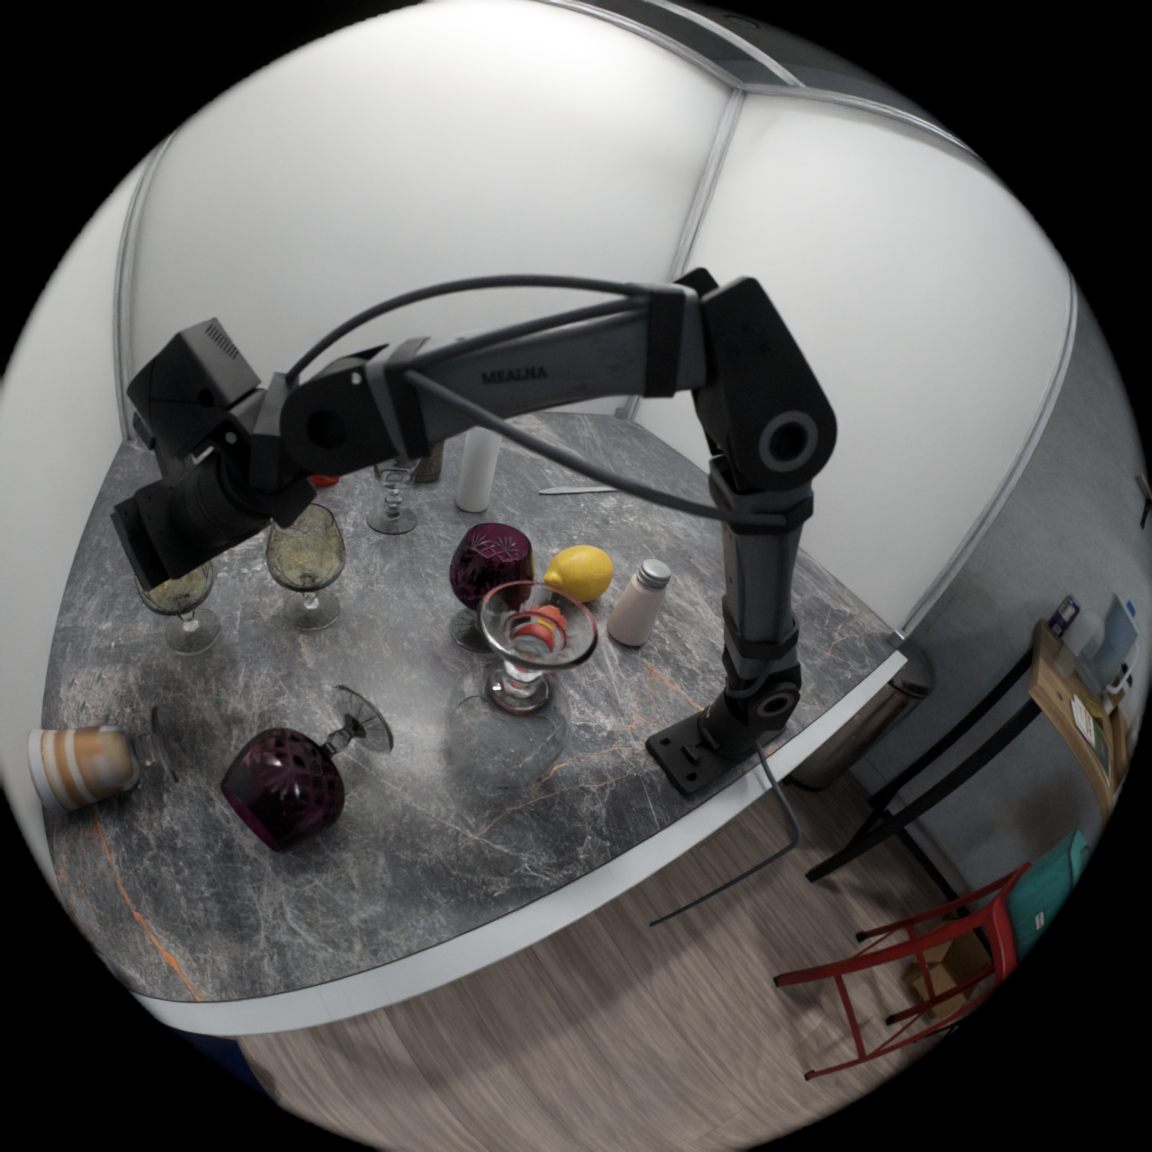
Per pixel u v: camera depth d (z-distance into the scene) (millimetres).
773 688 390
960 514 666
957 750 1166
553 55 547
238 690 389
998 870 970
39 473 305
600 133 732
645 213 922
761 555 302
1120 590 647
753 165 802
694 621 662
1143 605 539
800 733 544
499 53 509
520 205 792
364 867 310
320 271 697
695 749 462
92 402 465
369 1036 625
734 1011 811
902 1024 711
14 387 190
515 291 928
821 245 753
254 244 592
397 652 485
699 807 433
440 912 300
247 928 239
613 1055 702
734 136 805
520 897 326
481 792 390
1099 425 632
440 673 480
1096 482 692
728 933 986
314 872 293
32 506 291
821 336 822
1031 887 423
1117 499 624
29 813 164
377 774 375
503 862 346
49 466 333
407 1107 500
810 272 796
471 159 677
